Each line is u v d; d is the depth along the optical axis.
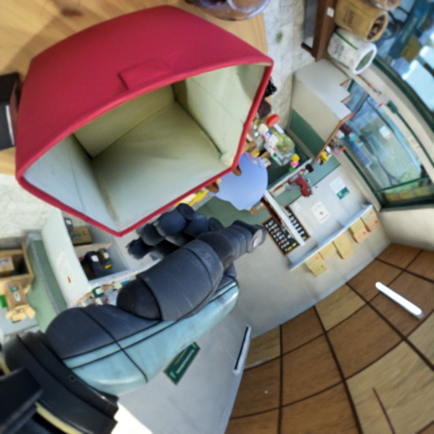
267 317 3.863
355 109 5.323
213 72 0.259
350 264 3.473
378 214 3.236
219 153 0.418
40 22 0.107
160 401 1.336
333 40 1.149
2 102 0.113
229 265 0.120
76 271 1.319
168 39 0.154
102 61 0.134
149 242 0.146
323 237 3.679
